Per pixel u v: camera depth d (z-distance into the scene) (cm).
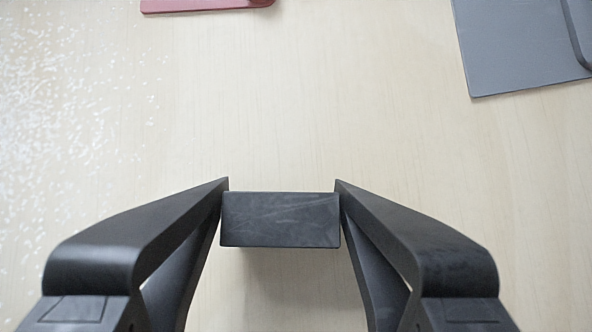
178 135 16.1
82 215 15.3
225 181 13.7
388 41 17.1
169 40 17.2
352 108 16.3
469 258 7.2
